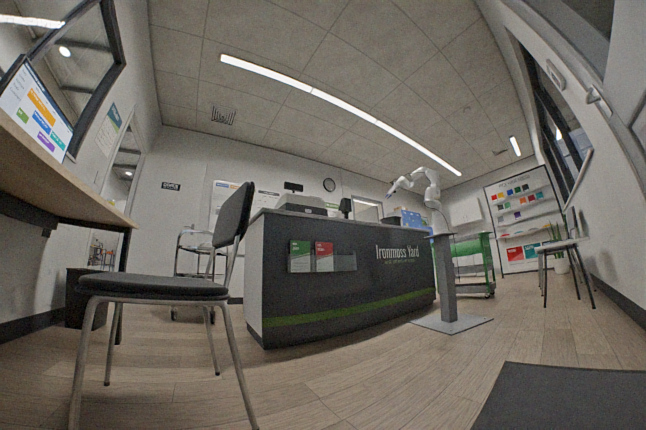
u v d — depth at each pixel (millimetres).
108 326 982
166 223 2334
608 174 460
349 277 1493
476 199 4429
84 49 2900
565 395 253
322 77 2222
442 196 5665
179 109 2545
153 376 596
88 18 2398
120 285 345
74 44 2722
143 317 1377
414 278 1896
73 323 778
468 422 334
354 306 1436
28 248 584
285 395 611
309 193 3830
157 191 2380
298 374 784
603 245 677
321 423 452
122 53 1153
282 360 937
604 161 466
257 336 1213
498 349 669
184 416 420
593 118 442
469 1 1139
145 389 498
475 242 1927
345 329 1341
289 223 1379
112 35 960
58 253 829
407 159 4027
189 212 2521
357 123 3033
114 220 839
